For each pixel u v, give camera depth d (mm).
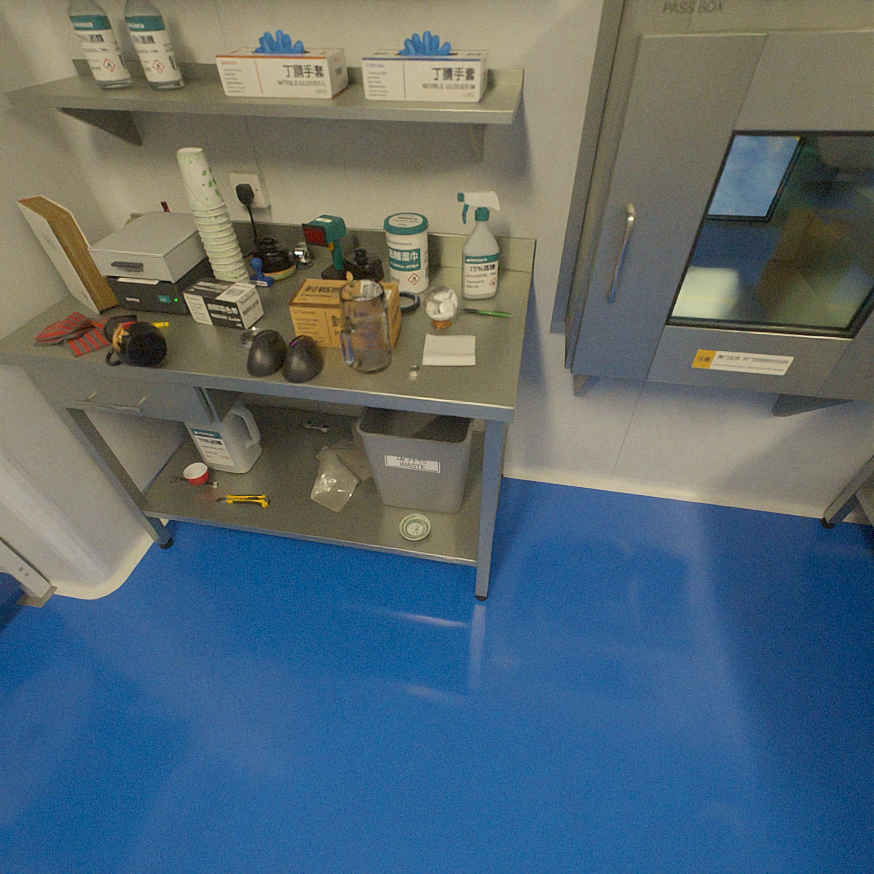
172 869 1141
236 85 1047
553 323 1477
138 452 1695
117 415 1589
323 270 1405
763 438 1642
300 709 1367
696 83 825
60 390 1210
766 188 4198
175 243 1165
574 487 1913
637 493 1887
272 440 1814
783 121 839
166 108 1052
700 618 1533
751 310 1370
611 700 1370
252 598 1605
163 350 1060
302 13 1093
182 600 1606
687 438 1700
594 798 1216
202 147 1330
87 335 1170
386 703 1374
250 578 1657
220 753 1298
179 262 1179
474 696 1382
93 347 1134
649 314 1112
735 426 1629
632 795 1220
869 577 1627
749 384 1188
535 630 1513
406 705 1369
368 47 1111
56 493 1413
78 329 1153
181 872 1136
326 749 1298
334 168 1301
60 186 1324
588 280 1116
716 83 820
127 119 1296
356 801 1219
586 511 1830
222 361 1094
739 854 1143
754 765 1262
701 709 1353
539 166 1208
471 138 1054
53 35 1218
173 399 1156
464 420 1588
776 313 1356
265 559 1708
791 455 1669
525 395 1701
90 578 1597
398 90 1000
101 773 1275
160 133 1326
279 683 1417
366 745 1303
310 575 1660
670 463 1793
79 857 1161
